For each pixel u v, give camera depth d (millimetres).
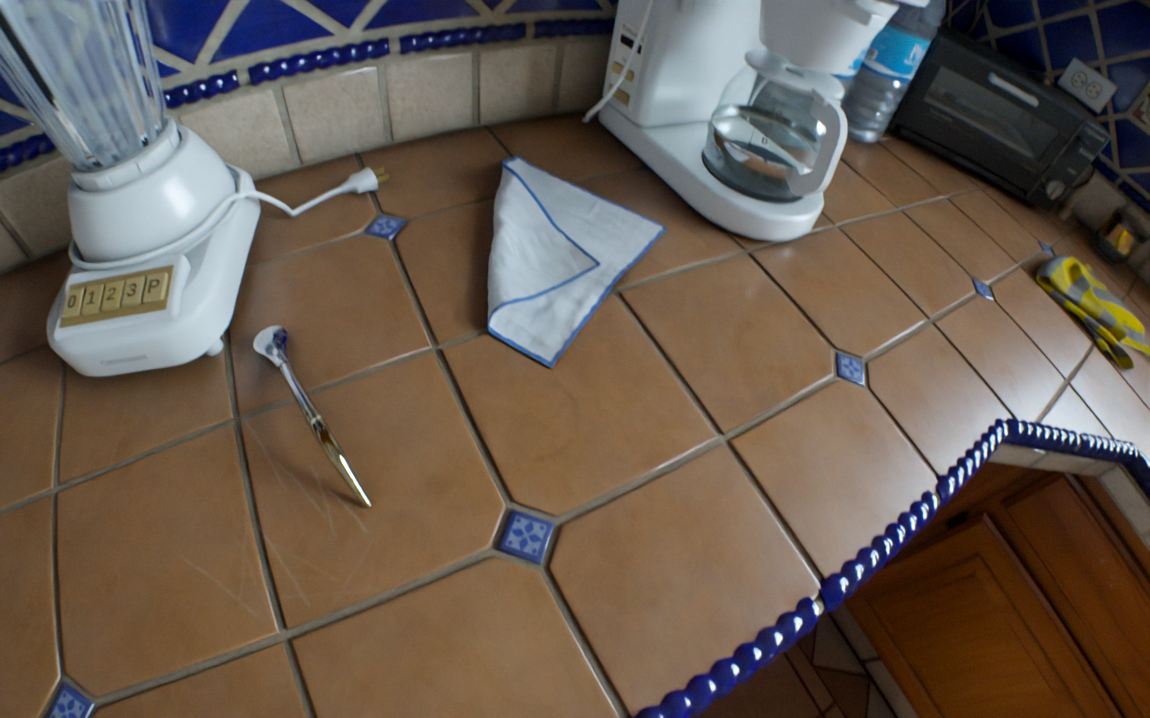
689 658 285
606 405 385
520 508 332
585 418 376
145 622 240
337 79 459
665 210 541
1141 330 595
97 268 297
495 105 584
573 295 445
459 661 268
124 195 286
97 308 286
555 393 385
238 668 240
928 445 404
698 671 281
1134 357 561
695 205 536
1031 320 550
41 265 387
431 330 407
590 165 575
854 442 395
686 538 332
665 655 285
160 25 320
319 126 490
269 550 285
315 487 315
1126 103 650
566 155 581
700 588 312
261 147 471
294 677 247
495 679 265
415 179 520
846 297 502
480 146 572
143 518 277
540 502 334
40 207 359
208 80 383
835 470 377
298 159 508
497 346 404
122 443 304
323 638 261
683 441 376
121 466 296
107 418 312
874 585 970
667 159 544
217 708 224
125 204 289
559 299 439
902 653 940
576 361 405
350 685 249
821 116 416
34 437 289
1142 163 665
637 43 460
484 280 444
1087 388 493
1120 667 491
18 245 367
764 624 302
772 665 1096
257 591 268
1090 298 600
